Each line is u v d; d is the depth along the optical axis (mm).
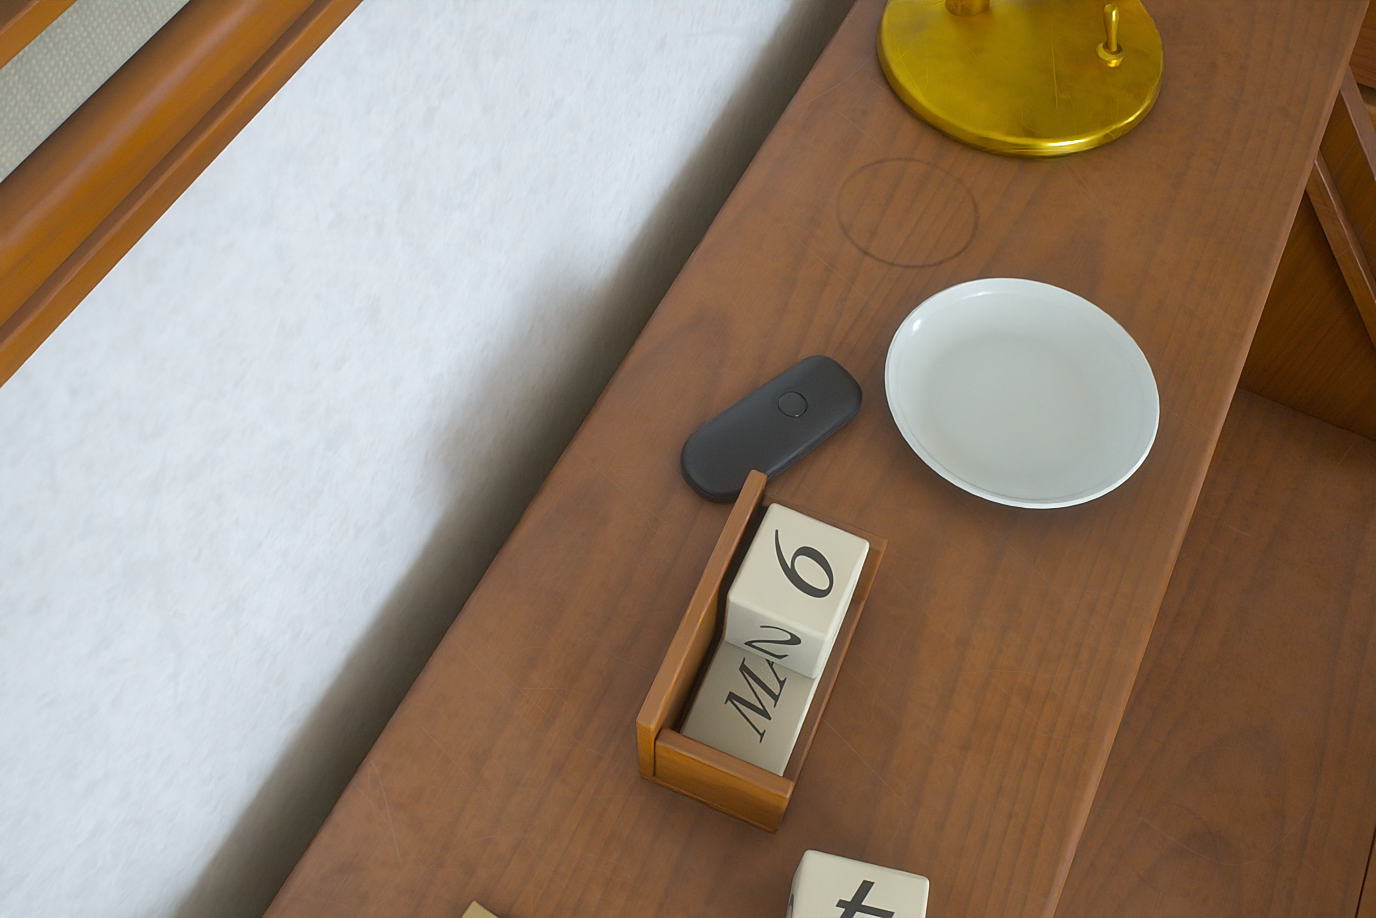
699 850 404
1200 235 534
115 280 252
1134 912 665
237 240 283
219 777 388
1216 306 515
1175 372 499
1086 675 436
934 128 560
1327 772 703
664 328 506
